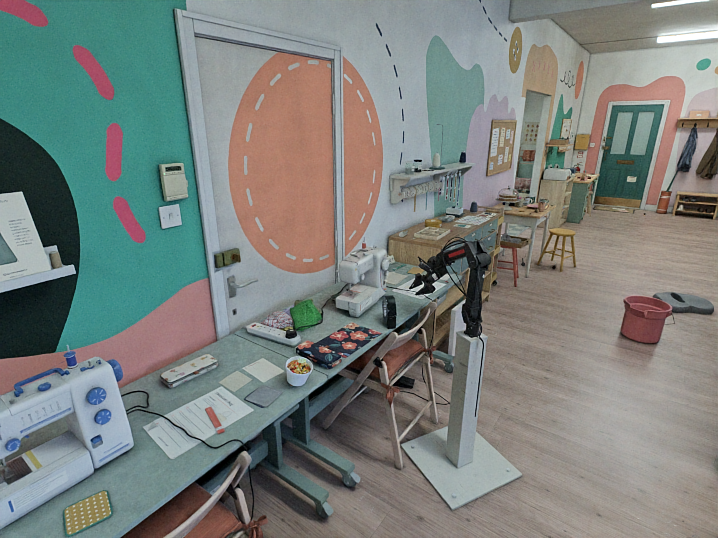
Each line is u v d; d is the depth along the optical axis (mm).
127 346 1603
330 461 2006
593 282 4594
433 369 2979
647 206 8297
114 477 1174
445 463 2140
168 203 1624
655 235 6494
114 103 1398
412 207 3314
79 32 1279
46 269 1251
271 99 1943
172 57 1526
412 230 3214
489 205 4909
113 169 1436
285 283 2273
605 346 3282
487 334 3470
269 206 2065
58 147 1293
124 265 1532
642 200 8320
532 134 7966
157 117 1524
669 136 7812
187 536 1201
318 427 2414
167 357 1756
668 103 7676
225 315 1950
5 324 1272
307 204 2292
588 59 8167
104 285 1488
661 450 2244
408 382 2781
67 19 1249
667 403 2618
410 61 2861
